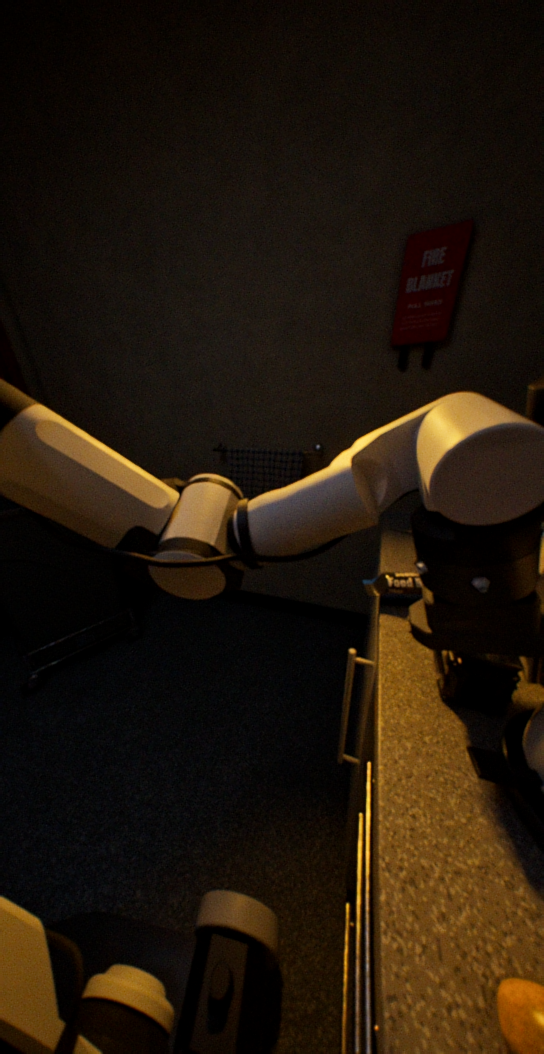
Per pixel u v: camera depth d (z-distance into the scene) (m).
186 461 1.715
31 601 1.349
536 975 0.220
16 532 1.226
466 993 0.213
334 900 0.872
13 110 1.323
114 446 1.844
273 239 1.179
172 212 1.258
